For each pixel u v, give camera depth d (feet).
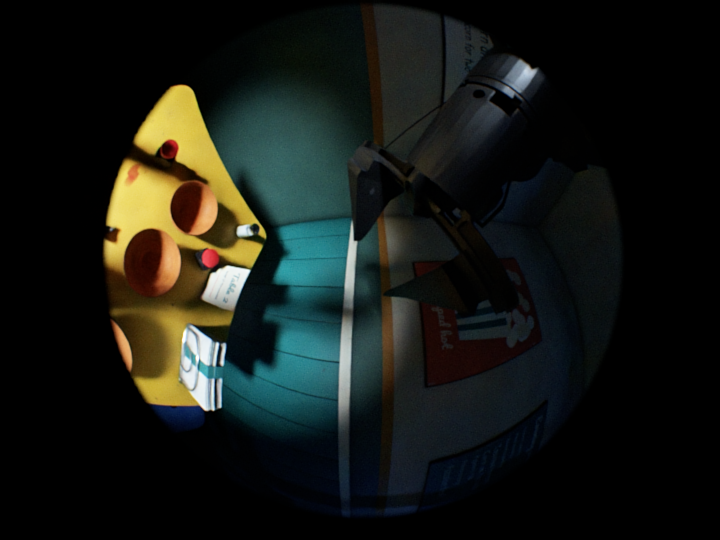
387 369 1.249
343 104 0.997
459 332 1.330
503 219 2.289
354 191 0.342
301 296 1.797
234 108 0.643
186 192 0.386
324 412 0.944
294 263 2.126
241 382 1.040
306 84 0.703
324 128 1.257
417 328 1.479
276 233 2.624
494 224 2.324
